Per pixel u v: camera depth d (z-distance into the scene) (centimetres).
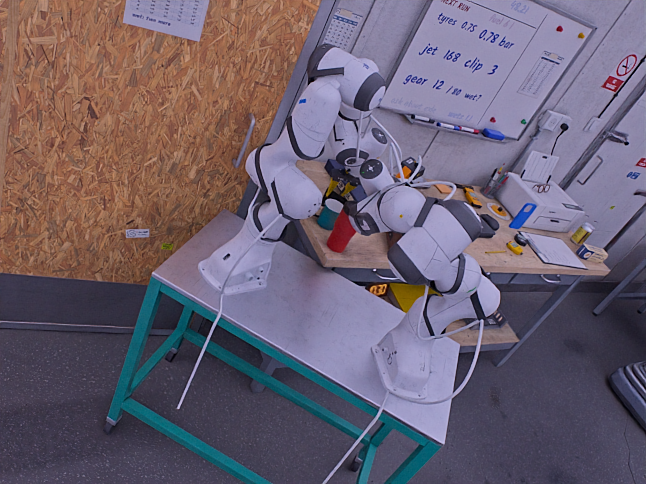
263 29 159.0
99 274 203.6
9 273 191.6
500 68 238.2
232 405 224.9
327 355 153.7
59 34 144.4
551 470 271.1
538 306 392.7
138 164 177.2
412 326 153.0
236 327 150.5
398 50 215.3
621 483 284.6
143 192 184.9
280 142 141.3
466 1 208.1
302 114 134.5
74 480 178.2
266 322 153.9
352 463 224.5
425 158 262.5
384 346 160.9
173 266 155.8
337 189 219.8
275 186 144.6
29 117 156.9
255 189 197.3
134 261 204.1
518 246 243.7
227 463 182.1
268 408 231.0
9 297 198.8
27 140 161.3
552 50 242.4
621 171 336.6
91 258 197.5
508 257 235.8
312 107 132.9
